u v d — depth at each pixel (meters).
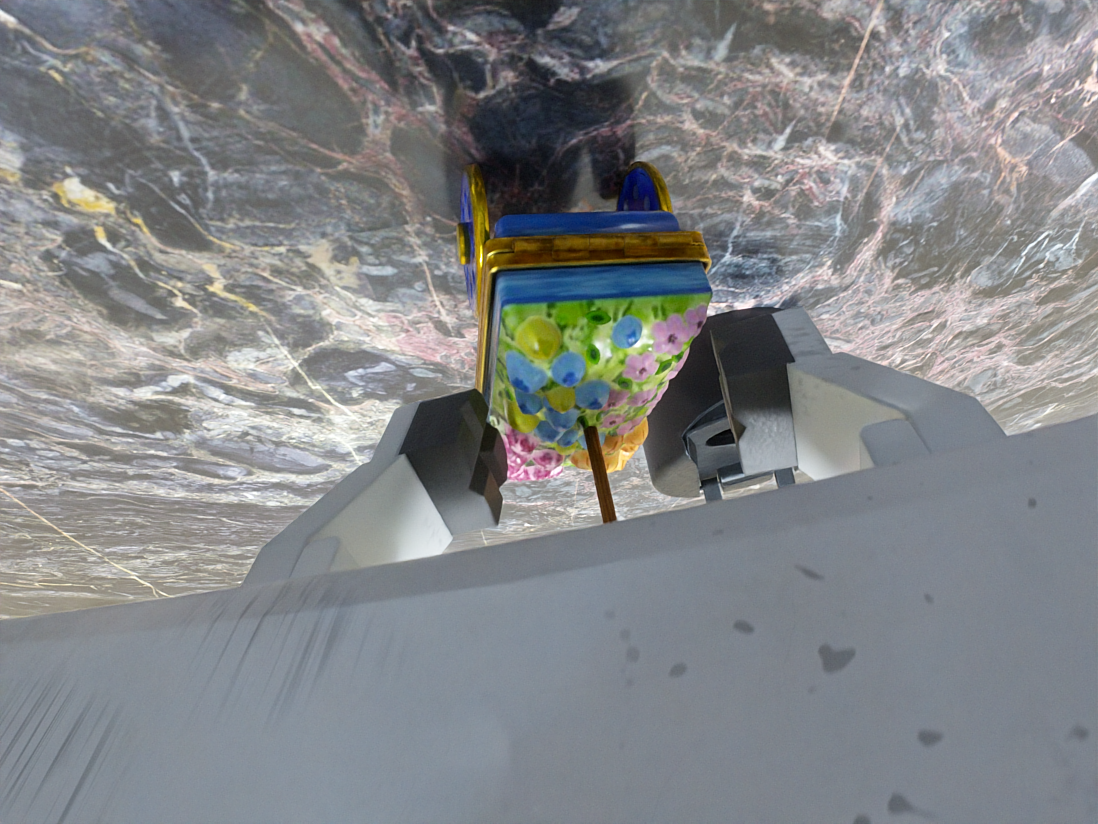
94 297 0.126
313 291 0.142
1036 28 0.103
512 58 0.097
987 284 0.200
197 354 0.154
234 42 0.084
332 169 0.111
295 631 0.054
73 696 0.055
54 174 0.095
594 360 0.094
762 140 0.124
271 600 0.059
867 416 0.069
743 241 0.155
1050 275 0.202
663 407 0.190
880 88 0.115
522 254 0.091
